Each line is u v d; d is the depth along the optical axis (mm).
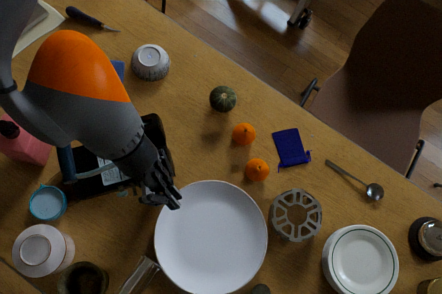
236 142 1032
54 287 890
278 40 1970
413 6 1184
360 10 2071
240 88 1077
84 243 923
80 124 577
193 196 966
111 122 605
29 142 854
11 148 845
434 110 1943
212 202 972
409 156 1378
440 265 991
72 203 947
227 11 1990
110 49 1073
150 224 950
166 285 915
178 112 1040
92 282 869
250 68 1910
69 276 820
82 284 867
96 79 568
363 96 1434
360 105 1421
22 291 1534
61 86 546
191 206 963
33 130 558
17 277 1546
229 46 1934
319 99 1407
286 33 1987
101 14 1101
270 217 959
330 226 992
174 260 920
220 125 1041
